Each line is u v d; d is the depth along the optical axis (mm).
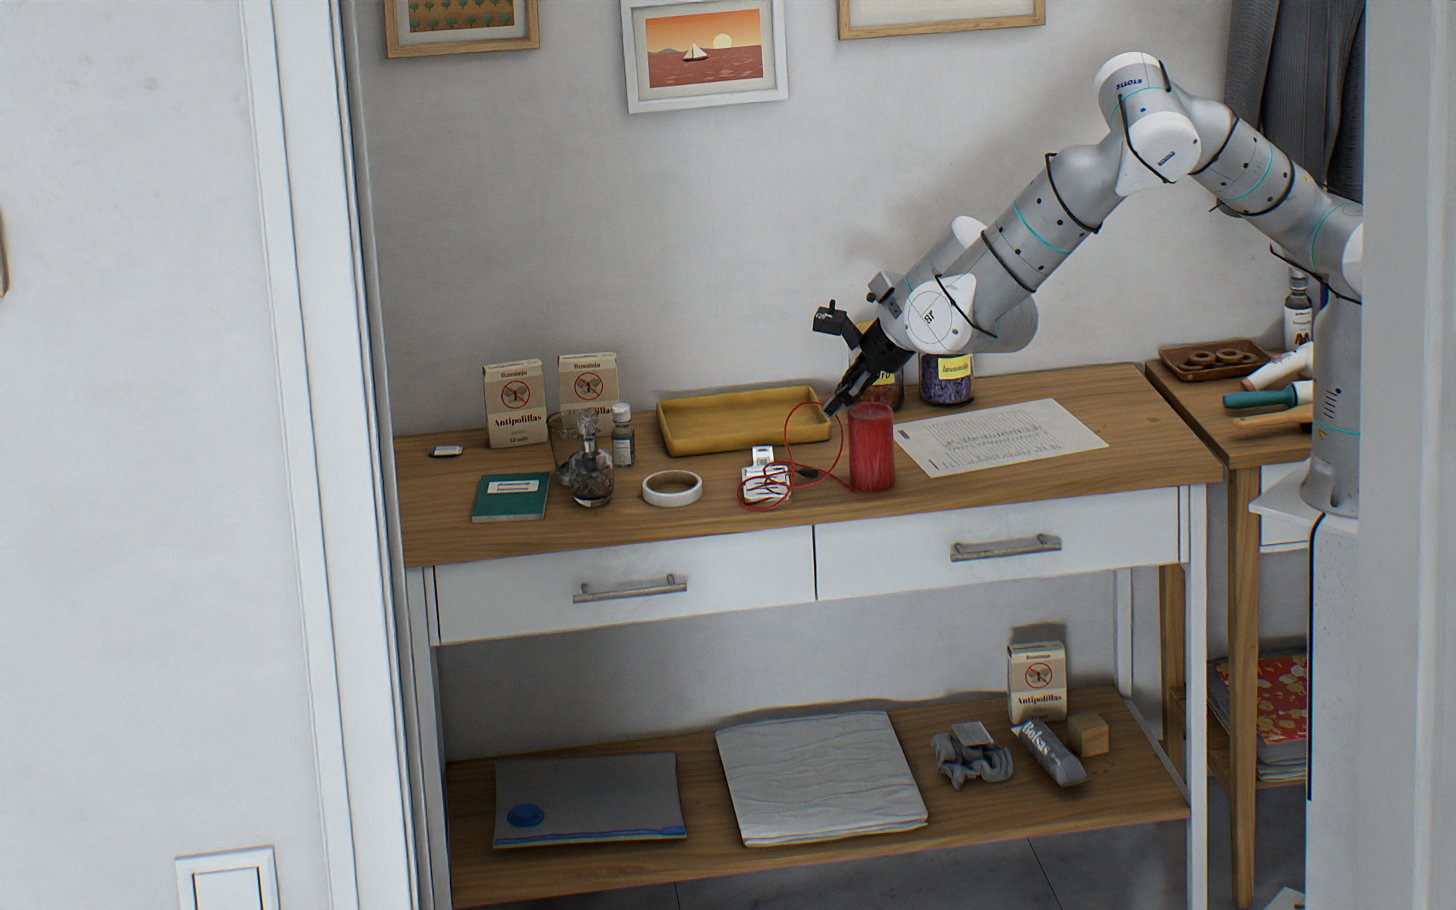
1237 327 3807
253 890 1920
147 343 1814
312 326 1816
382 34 3510
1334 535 3153
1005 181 3696
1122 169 2897
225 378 1828
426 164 3564
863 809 3511
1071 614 3883
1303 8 3549
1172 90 2943
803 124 3630
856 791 3563
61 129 1768
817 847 3458
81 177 1778
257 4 1749
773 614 3810
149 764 1892
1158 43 3679
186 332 1816
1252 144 3002
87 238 1789
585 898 3725
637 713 3818
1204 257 3771
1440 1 1755
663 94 3579
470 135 3563
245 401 1835
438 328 3625
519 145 3577
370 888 1930
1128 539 3401
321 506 1850
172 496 1844
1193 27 3681
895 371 3250
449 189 3578
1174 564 3818
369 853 1923
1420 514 1859
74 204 1782
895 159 3663
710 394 3710
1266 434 3466
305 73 1771
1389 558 1929
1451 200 1764
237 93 1779
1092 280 3754
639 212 3627
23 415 1813
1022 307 3123
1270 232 3081
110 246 1793
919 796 3545
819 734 3735
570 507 3343
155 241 1797
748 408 3660
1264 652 3880
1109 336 3780
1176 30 3678
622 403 3476
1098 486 3349
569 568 3294
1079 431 3513
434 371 3640
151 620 1865
